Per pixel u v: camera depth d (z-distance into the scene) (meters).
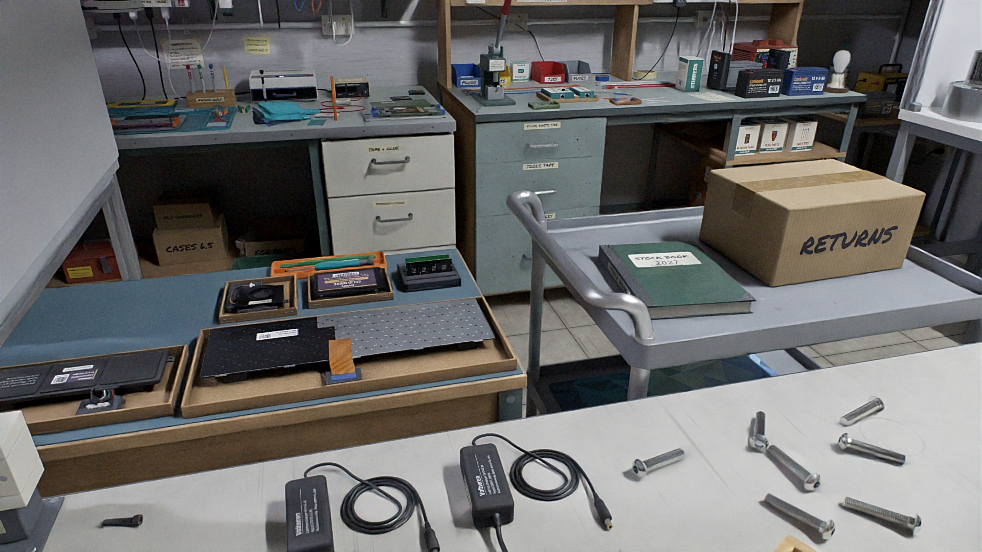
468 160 2.307
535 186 2.287
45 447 0.655
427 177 2.182
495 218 2.301
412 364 0.784
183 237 2.444
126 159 2.513
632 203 3.146
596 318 0.927
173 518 0.636
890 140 3.311
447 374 0.757
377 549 0.605
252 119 2.107
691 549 0.608
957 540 0.621
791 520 0.641
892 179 2.371
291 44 2.487
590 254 1.109
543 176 2.278
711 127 2.870
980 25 2.230
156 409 0.690
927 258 1.071
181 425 0.687
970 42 2.250
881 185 1.044
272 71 2.416
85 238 2.602
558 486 0.679
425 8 2.555
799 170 1.113
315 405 0.719
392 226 2.226
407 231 2.249
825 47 3.095
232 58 2.455
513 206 1.071
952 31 2.211
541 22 2.675
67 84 1.398
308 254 2.451
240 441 0.720
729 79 2.507
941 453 0.730
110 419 0.681
